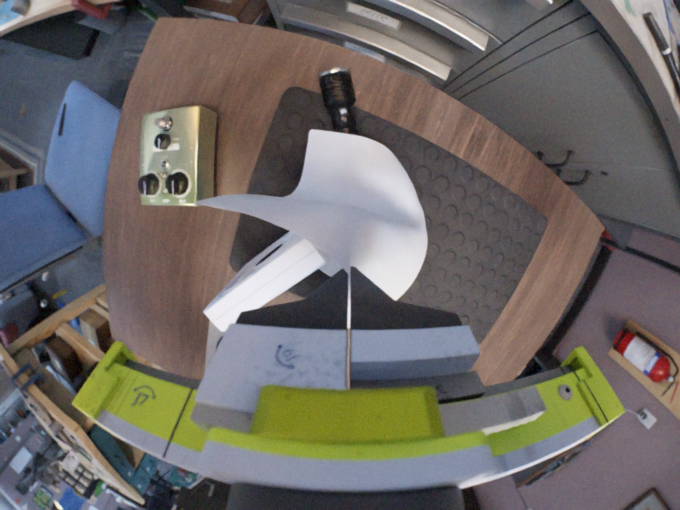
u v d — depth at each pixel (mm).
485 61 296
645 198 273
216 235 282
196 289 304
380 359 58
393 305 83
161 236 279
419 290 309
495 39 232
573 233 297
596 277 1099
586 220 290
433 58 365
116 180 250
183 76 217
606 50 115
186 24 192
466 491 1134
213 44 207
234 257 287
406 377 62
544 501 640
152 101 223
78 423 390
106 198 257
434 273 302
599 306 1018
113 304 312
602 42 110
